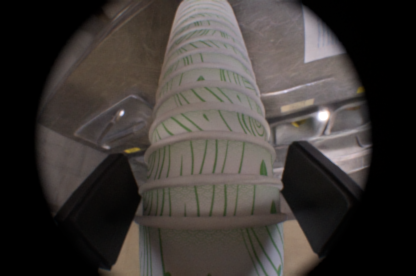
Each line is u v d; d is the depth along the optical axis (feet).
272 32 0.626
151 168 0.231
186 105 0.225
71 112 1.116
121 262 1.916
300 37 0.632
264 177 0.185
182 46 0.330
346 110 1.406
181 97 0.251
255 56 0.743
